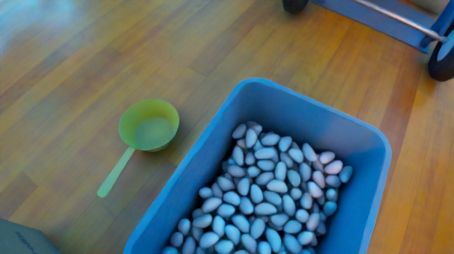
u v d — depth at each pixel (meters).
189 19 0.722
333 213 0.406
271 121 0.452
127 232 0.428
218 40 0.680
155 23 0.710
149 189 0.469
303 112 0.393
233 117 0.411
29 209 0.438
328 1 0.781
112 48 0.656
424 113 0.576
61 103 0.563
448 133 0.548
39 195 0.453
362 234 0.279
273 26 0.716
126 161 0.448
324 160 0.409
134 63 0.630
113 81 0.599
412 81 0.627
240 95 0.394
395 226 0.442
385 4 0.792
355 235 0.294
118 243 0.418
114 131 0.530
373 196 0.302
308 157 0.418
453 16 0.532
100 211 0.445
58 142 0.512
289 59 0.650
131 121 0.517
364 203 0.317
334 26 0.726
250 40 0.683
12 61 0.630
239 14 0.740
